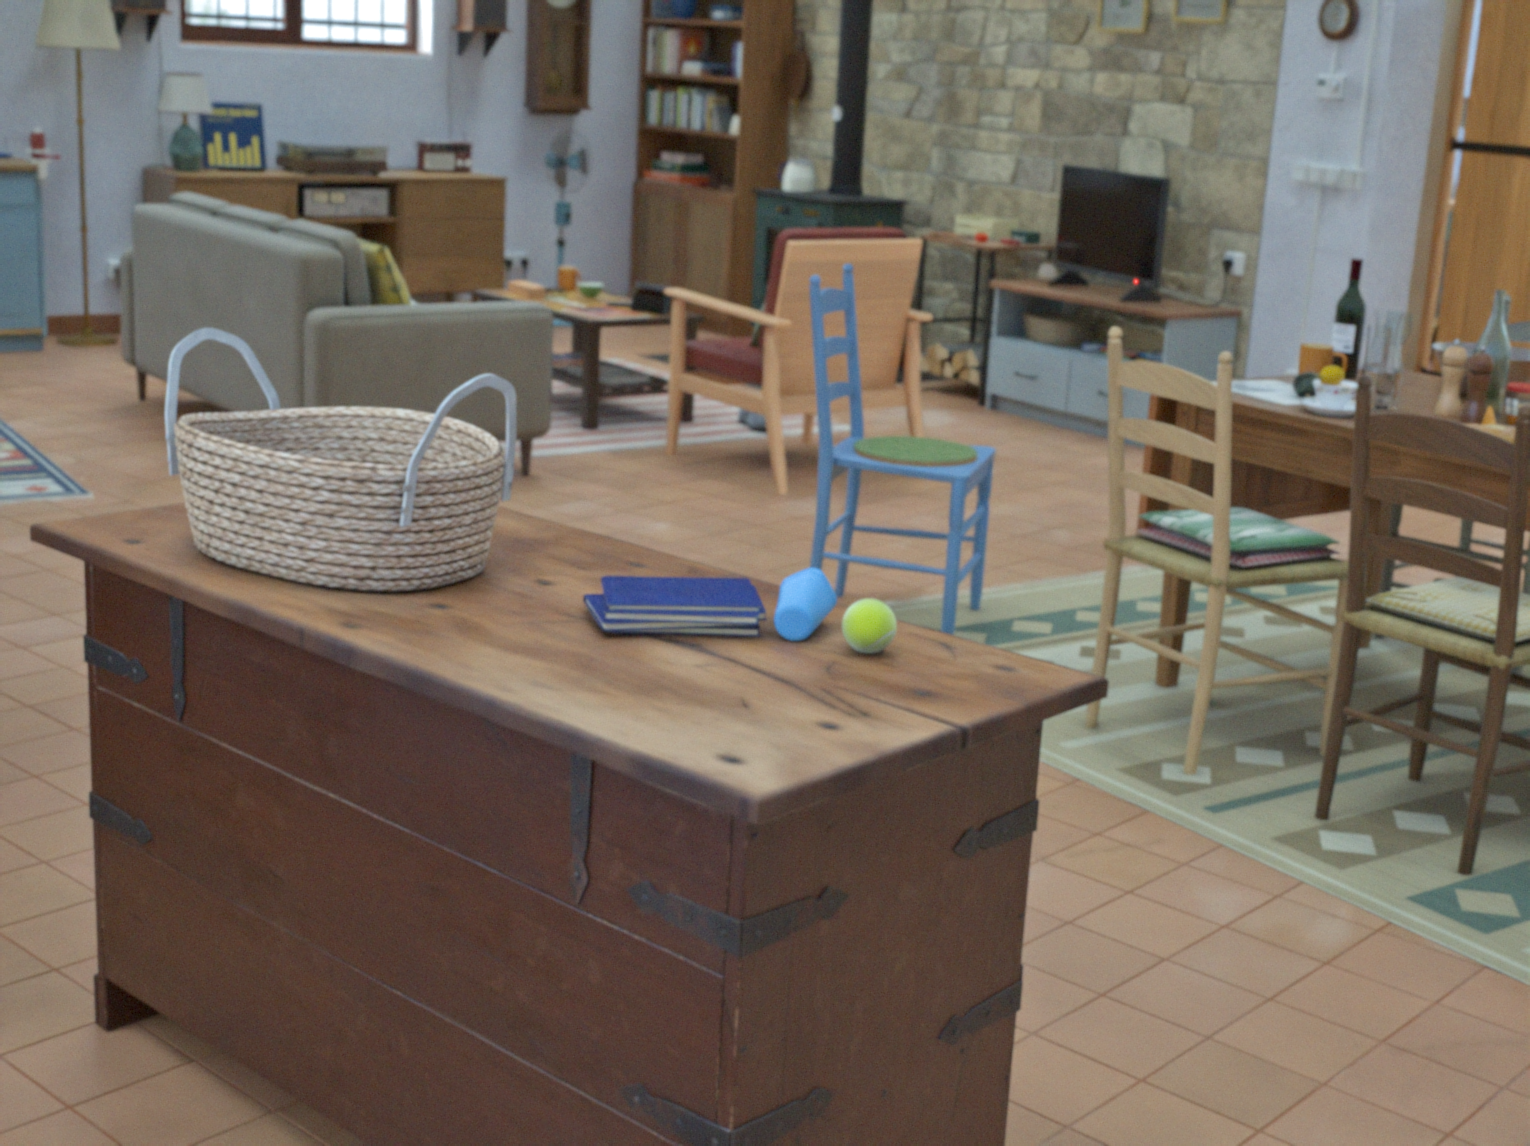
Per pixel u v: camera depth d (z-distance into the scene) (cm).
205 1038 283.0
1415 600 402.7
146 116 945.9
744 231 1040.0
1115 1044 316.0
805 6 1023.2
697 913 210.1
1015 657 246.2
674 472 717.1
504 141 1058.2
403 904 245.9
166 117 951.5
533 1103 234.4
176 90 923.7
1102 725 467.1
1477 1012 333.6
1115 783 429.9
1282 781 436.6
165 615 273.0
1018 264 915.1
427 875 241.6
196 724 271.9
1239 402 464.2
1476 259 829.9
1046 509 690.4
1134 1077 306.3
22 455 686.3
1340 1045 319.7
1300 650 536.7
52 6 879.9
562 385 880.3
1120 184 824.0
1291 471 458.6
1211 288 823.4
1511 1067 315.5
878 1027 228.9
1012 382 862.6
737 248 1039.9
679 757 205.7
